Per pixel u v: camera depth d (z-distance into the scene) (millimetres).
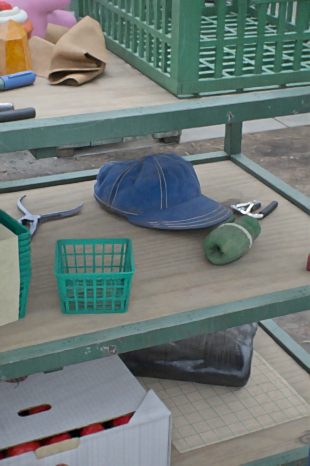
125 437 1201
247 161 1640
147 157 1448
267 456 1334
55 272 1117
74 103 1033
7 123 931
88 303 1174
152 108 989
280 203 1490
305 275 1258
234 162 1658
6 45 1085
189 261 1290
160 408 1231
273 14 1386
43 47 1147
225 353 1473
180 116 992
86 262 1281
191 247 1332
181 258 1299
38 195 1501
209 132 3694
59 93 1068
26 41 1104
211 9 1448
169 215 1383
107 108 1018
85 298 1137
